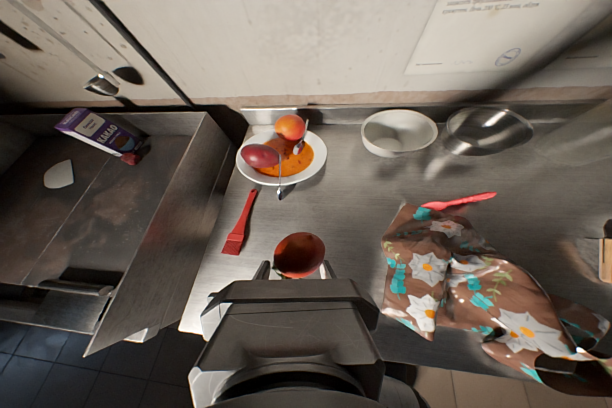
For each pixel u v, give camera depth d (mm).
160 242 326
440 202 339
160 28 298
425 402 433
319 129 475
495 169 382
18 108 532
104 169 487
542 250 311
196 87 410
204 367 67
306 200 393
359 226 358
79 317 335
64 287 339
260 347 75
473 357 263
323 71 350
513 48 286
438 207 342
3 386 1005
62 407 942
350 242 347
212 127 438
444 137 375
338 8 257
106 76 336
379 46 300
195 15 277
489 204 352
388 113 391
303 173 390
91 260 381
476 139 413
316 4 254
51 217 437
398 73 343
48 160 523
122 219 416
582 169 364
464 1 238
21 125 525
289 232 366
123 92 441
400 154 362
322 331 85
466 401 815
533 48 284
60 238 410
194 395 69
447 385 843
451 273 276
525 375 250
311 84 380
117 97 458
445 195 368
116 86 351
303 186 408
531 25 256
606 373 226
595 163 367
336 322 91
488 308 242
